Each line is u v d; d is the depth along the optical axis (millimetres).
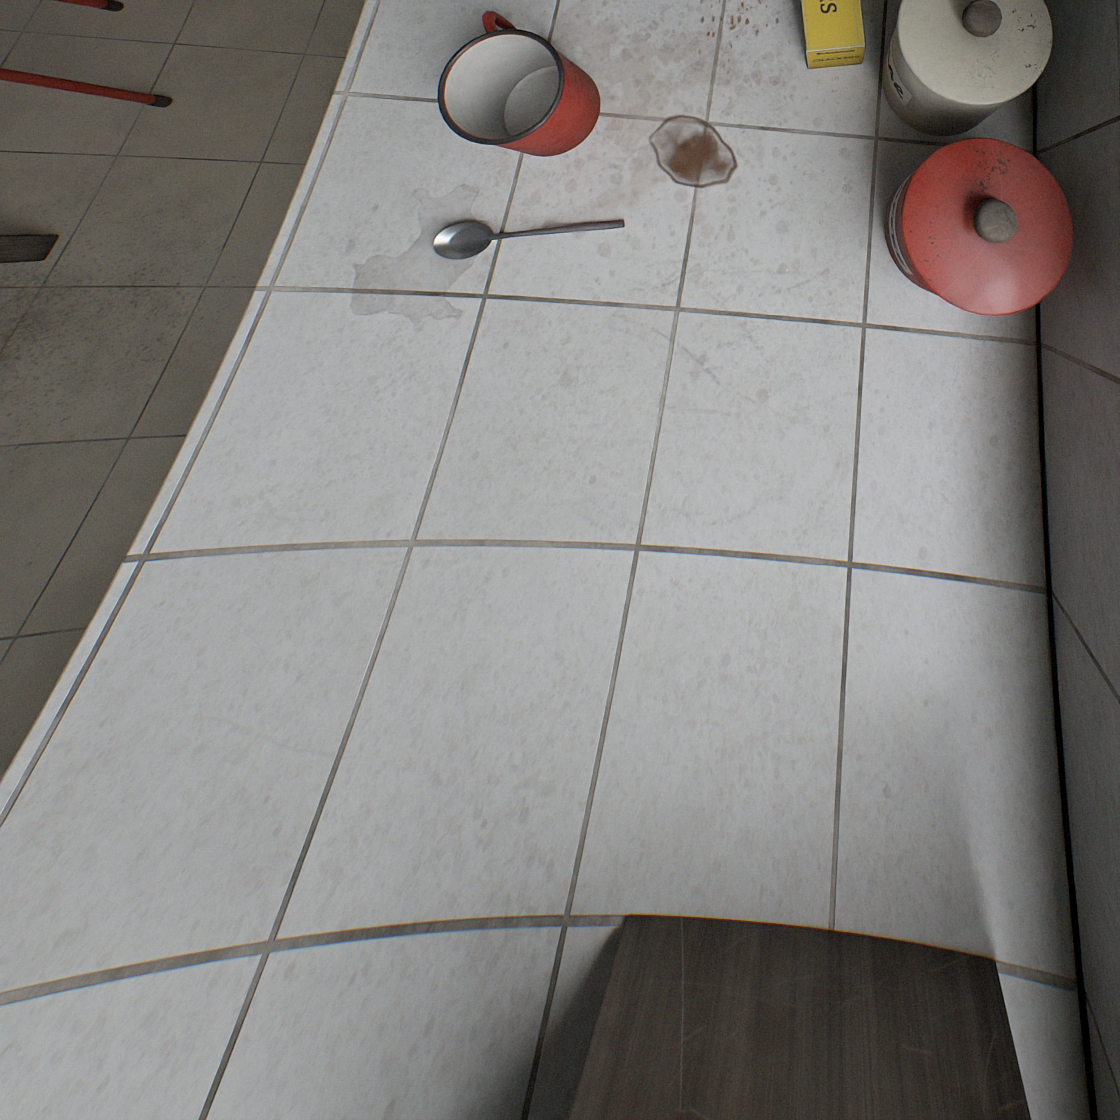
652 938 380
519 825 398
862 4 545
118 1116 380
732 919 390
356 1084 379
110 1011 387
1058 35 484
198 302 1304
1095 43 413
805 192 497
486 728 407
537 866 394
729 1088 334
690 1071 338
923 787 404
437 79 517
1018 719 413
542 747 405
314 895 393
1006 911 394
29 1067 384
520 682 412
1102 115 393
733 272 479
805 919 390
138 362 1276
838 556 431
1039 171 375
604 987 384
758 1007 358
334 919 391
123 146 1385
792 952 378
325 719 410
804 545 432
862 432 451
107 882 397
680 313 470
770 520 435
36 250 1310
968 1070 349
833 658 417
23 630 1178
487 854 395
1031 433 454
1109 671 352
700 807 400
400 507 435
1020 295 355
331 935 390
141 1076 382
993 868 397
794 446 447
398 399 452
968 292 355
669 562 428
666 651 416
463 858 395
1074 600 395
